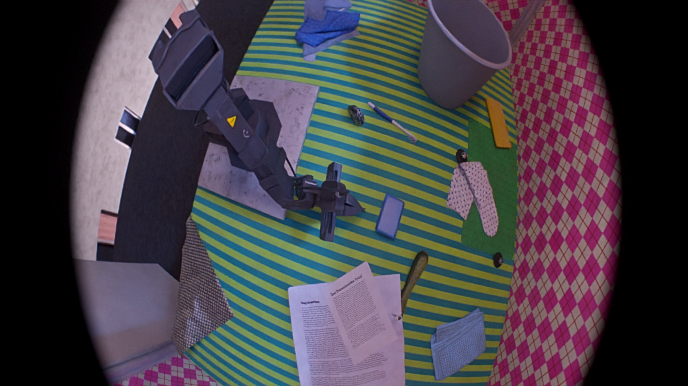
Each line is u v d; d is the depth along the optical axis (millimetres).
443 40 419
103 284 536
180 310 502
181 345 445
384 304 537
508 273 548
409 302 550
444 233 577
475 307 538
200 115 1587
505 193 588
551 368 256
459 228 577
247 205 584
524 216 538
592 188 239
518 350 409
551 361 265
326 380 512
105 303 460
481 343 496
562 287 306
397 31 696
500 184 593
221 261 575
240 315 549
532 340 365
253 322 546
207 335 536
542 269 404
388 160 613
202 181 600
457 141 620
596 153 223
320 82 659
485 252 563
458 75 465
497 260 544
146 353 353
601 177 206
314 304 553
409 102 643
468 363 509
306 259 574
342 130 630
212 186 596
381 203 594
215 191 593
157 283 1036
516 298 495
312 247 579
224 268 571
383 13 714
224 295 552
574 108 300
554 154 403
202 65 225
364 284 559
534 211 487
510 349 447
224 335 538
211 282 551
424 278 559
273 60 683
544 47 407
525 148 564
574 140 310
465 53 380
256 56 691
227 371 517
